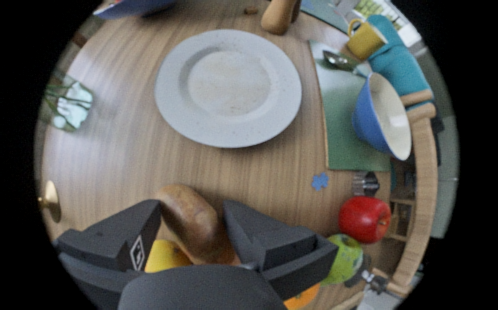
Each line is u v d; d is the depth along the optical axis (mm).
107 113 138
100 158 131
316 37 225
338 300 162
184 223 93
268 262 51
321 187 178
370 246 187
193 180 151
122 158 138
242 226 80
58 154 108
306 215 169
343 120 195
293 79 171
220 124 150
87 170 124
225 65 168
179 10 178
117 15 91
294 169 174
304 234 62
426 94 156
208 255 87
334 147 184
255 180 163
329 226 174
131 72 150
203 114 151
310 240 61
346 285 164
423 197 152
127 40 153
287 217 165
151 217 77
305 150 180
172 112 139
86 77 131
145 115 149
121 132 141
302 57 204
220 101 161
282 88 170
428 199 136
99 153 131
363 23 173
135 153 142
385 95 168
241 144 146
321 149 185
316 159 181
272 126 156
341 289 166
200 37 156
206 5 190
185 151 154
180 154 152
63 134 114
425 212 136
